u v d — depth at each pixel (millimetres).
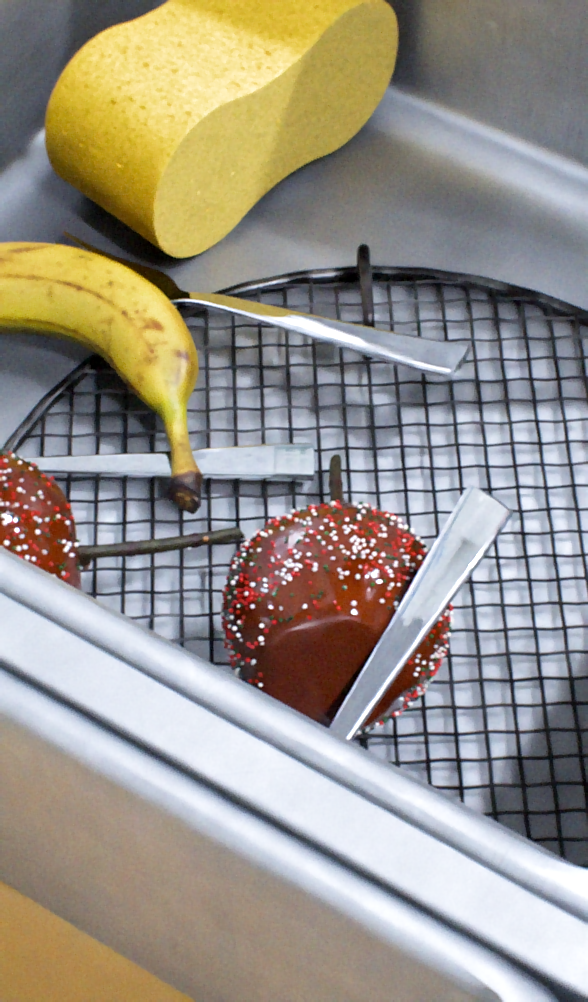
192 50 888
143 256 917
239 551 820
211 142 872
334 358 883
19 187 941
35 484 749
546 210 934
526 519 834
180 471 821
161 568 814
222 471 835
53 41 935
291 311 865
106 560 822
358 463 851
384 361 875
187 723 503
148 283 857
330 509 736
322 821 488
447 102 966
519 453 854
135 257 917
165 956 561
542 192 940
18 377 877
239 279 909
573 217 931
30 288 856
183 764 498
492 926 472
